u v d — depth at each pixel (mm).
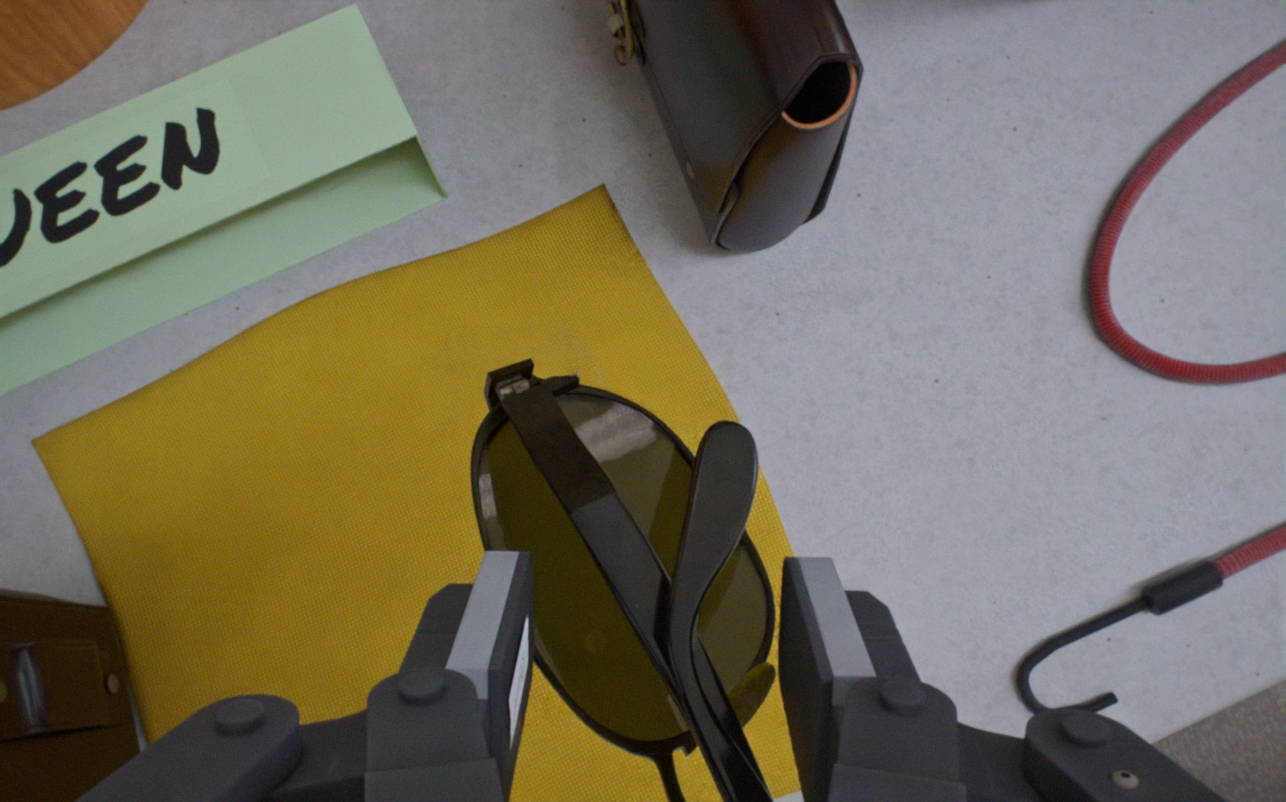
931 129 491
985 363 468
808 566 164
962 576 450
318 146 429
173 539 460
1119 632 445
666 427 188
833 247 481
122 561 459
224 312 481
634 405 187
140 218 424
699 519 161
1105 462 459
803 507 458
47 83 499
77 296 483
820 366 470
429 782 104
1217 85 492
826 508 457
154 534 461
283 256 484
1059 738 121
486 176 491
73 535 462
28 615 382
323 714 445
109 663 424
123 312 481
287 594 455
